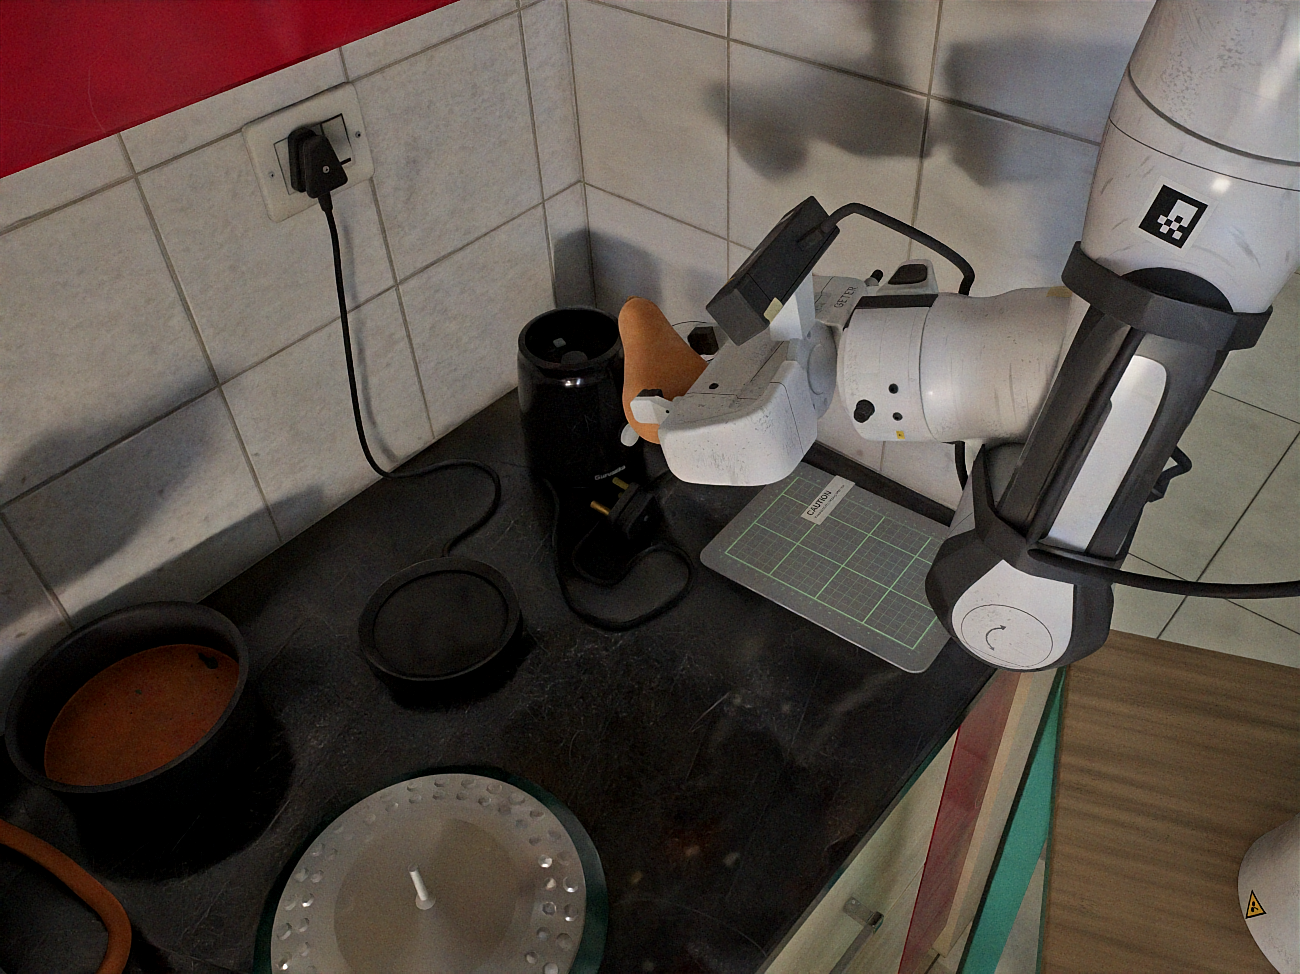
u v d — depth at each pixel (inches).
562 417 42.24
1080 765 33.02
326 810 34.85
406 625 39.29
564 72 44.11
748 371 26.99
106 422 35.55
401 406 45.30
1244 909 29.47
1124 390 19.71
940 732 35.84
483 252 45.03
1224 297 18.64
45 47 15.02
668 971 30.67
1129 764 32.96
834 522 42.78
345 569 42.39
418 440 46.94
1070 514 21.52
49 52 15.07
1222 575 84.13
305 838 32.23
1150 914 29.65
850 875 37.87
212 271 36.08
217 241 35.75
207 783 35.00
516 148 43.92
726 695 37.30
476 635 38.80
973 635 24.00
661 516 43.65
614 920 31.80
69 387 34.08
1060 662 23.68
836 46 35.32
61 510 35.69
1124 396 19.77
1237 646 79.26
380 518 44.34
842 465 45.29
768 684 37.54
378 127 38.54
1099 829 31.50
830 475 44.72
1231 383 100.55
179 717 36.68
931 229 36.72
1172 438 19.93
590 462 43.62
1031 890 66.88
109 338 34.38
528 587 41.27
